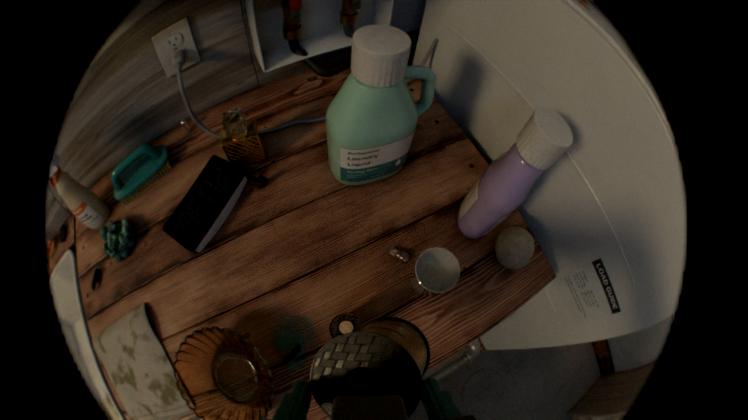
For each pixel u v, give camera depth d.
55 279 0.418
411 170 0.527
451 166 0.535
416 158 0.536
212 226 0.445
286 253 0.465
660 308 0.248
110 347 0.356
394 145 0.427
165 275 0.436
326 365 0.211
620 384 0.901
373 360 0.203
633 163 0.266
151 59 0.361
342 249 0.472
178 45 0.373
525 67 0.378
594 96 0.285
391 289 0.455
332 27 0.525
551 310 0.567
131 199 0.478
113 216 0.462
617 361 1.066
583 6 0.218
